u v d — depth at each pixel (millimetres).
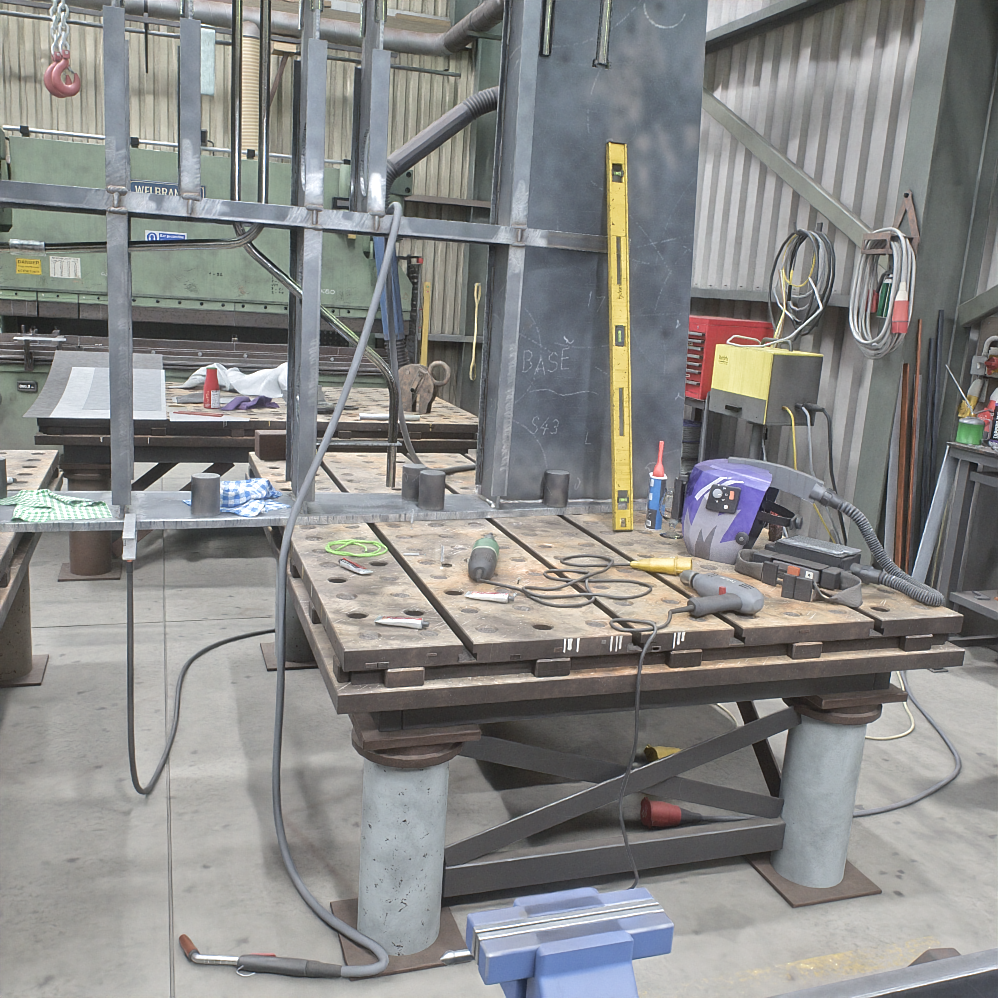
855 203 5566
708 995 2199
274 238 7832
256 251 2818
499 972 746
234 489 2852
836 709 2485
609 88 3018
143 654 3893
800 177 5542
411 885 2209
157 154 7434
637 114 3064
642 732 3496
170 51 9311
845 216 5182
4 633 3514
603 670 2135
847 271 5643
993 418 4124
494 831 2342
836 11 5706
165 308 7717
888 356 4449
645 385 3280
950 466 4219
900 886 2664
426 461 3988
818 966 2319
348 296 8116
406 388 5405
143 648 3954
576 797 2395
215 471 4942
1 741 3127
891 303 4250
